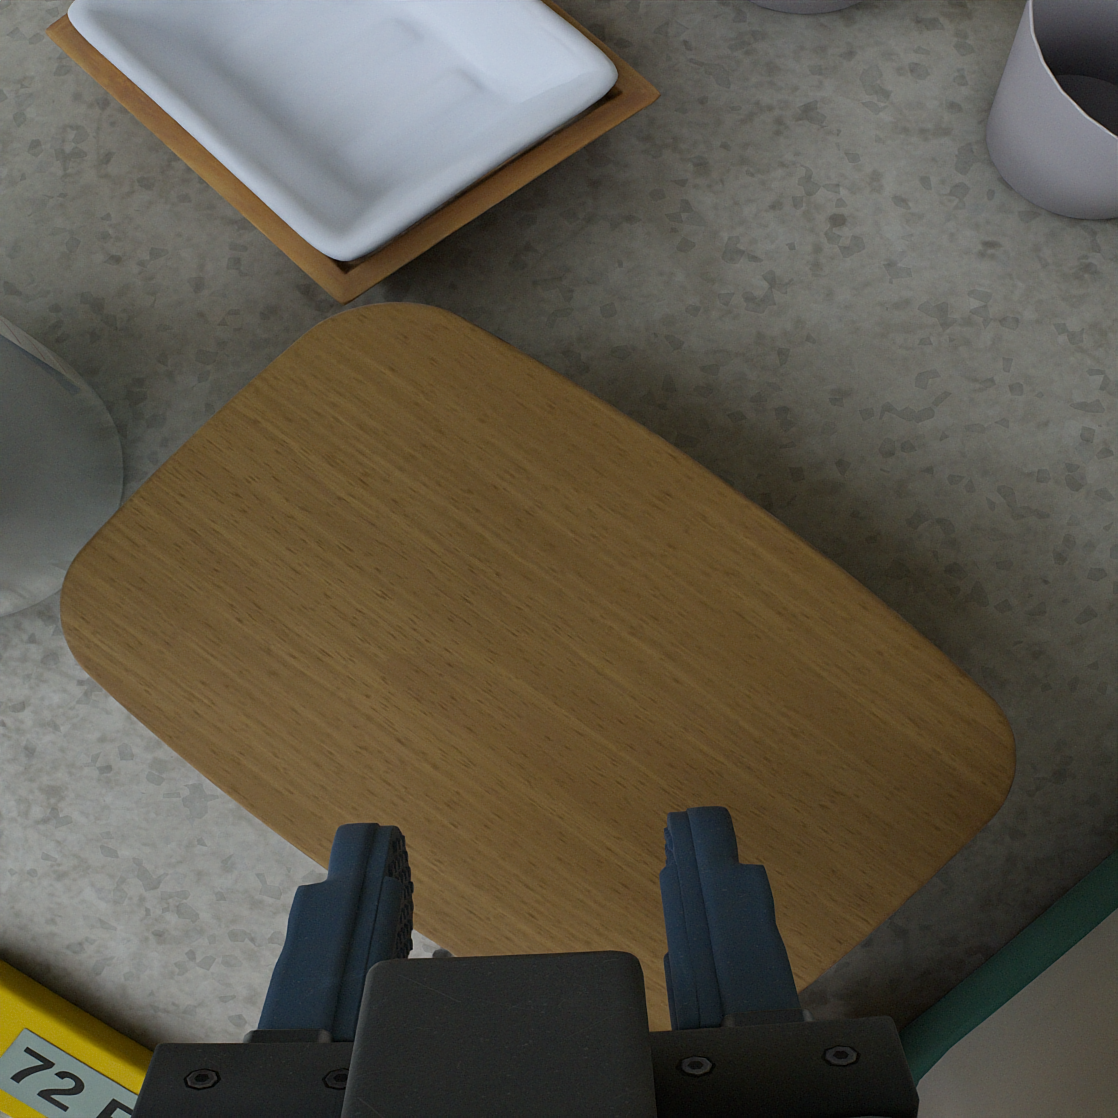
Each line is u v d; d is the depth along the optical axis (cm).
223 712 31.3
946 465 37.0
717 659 31.0
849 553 37.1
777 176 37.1
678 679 31.0
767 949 21.1
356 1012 20.3
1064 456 36.9
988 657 37.0
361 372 31.2
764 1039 17.7
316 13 35.0
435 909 31.2
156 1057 17.9
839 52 37.0
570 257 37.3
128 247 37.7
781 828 30.9
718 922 21.9
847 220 37.0
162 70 33.1
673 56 37.2
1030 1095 26.8
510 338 37.4
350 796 31.2
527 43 33.1
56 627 37.8
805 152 37.1
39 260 37.8
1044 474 36.9
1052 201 35.4
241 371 37.6
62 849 37.8
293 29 35.1
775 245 37.1
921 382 37.0
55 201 37.7
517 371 31.1
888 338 37.0
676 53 37.2
